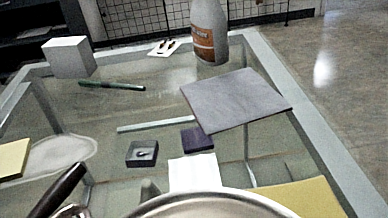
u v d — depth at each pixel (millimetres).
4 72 2653
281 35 2766
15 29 2758
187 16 2909
